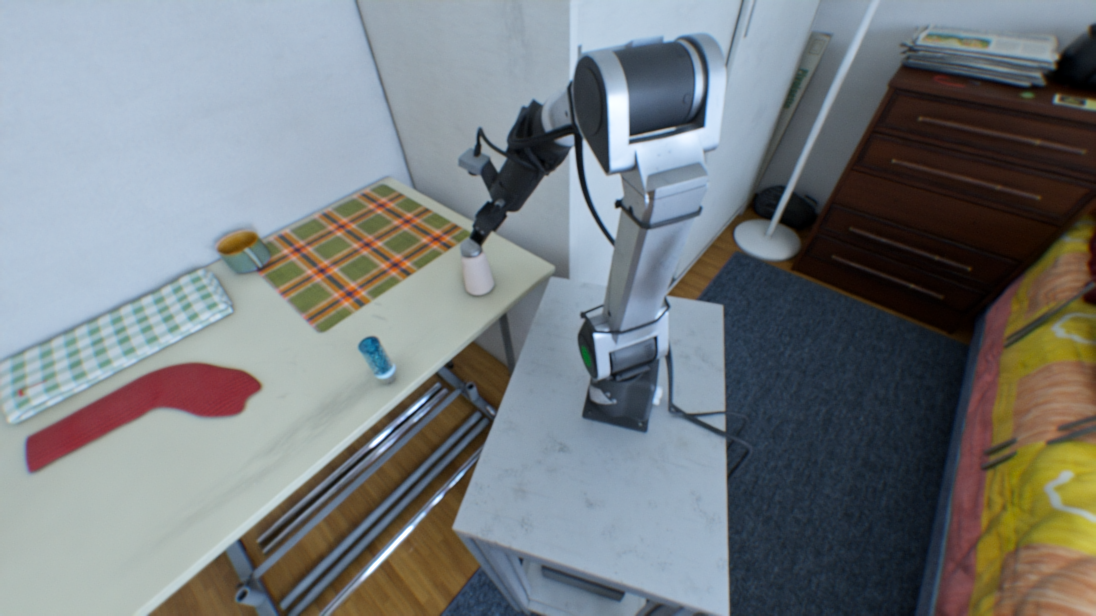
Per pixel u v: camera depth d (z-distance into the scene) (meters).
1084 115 1.062
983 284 1.419
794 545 1.120
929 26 1.369
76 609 0.468
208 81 0.758
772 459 1.282
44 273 0.709
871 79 1.633
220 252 0.844
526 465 0.517
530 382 0.600
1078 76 1.134
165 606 1.084
